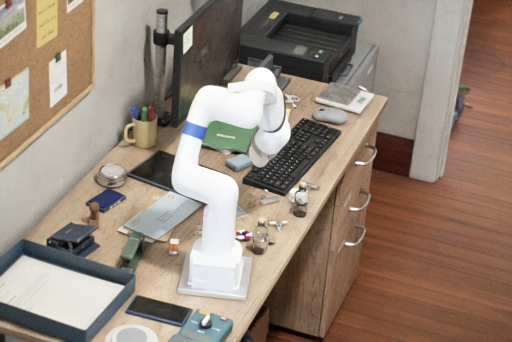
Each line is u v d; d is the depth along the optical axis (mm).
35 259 3031
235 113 2859
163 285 2982
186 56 3348
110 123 3542
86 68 3259
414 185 4967
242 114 2853
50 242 3048
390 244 4572
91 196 3314
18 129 2965
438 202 4864
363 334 4081
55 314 2834
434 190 4944
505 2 6804
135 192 3349
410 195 4895
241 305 2934
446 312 4224
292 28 4465
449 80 4751
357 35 4826
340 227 3822
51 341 2765
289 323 4020
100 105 3442
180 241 3155
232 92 2881
